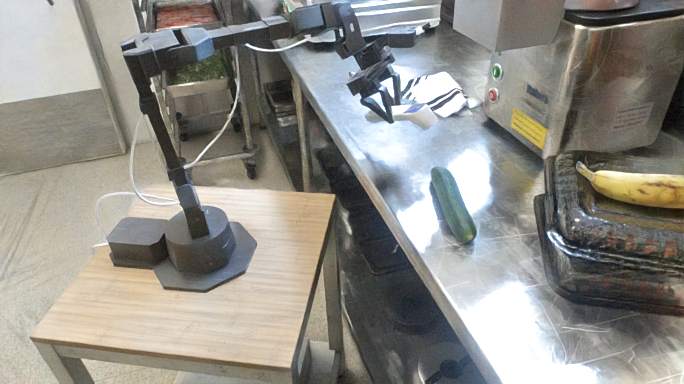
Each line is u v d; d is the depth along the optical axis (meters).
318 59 1.373
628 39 0.738
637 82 0.796
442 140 0.969
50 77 2.392
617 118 0.827
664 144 0.931
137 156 2.728
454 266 0.676
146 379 1.547
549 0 0.727
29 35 2.261
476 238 0.723
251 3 1.939
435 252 0.701
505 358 0.550
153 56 0.701
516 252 0.695
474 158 0.909
